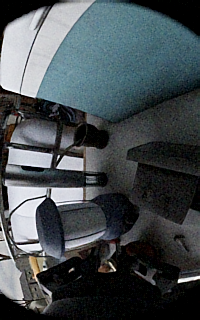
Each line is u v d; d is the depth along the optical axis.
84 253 0.238
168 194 0.108
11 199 0.436
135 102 0.220
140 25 0.060
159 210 0.113
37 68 0.121
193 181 0.088
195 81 0.122
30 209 0.462
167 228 0.172
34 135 0.401
